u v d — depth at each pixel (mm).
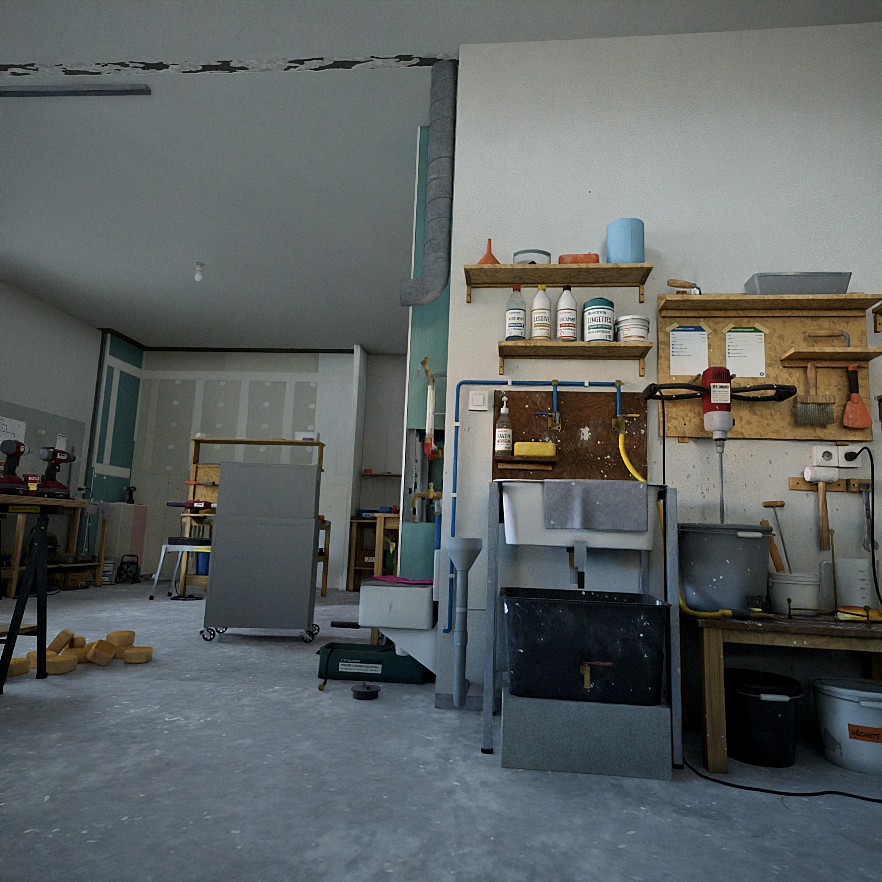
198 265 5774
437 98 3183
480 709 2642
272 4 2919
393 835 1539
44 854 1414
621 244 2701
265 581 4101
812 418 2569
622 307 2834
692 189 2883
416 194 3647
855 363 2647
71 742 2118
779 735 2138
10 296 6540
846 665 2537
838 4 2826
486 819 1643
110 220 5041
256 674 3156
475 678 2661
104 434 7946
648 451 2730
